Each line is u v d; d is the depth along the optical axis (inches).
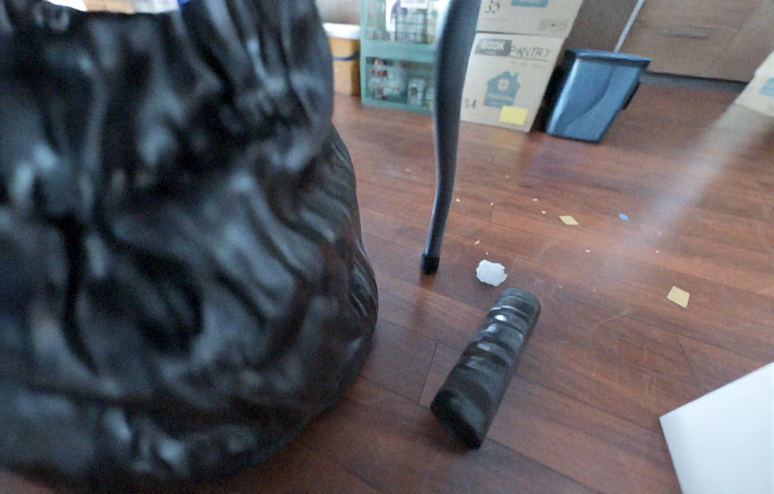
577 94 39.28
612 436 11.25
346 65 54.63
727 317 16.52
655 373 13.48
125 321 5.24
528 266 19.07
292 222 7.50
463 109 46.42
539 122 49.45
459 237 21.22
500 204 25.57
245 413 6.80
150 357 5.27
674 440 10.88
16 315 4.23
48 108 4.55
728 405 9.40
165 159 5.66
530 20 36.58
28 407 5.73
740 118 62.39
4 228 4.41
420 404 11.77
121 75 4.59
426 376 12.72
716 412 9.70
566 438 11.10
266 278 6.08
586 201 27.01
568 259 19.91
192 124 6.06
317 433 10.74
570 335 14.90
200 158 5.90
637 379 13.19
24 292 4.38
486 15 37.99
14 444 5.66
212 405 6.05
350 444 10.53
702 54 91.49
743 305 17.36
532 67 39.38
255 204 5.97
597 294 17.38
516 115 43.59
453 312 15.65
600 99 38.67
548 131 43.73
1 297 4.16
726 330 15.76
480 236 21.48
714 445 9.43
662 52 94.82
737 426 8.95
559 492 9.78
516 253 20.10
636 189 29.82
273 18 6.38
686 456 10.23
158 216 4.94
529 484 9.91
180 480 7.49
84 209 4.67
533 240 21.47
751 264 20.69
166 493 7.61
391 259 18.82
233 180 5.66
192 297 5.73
